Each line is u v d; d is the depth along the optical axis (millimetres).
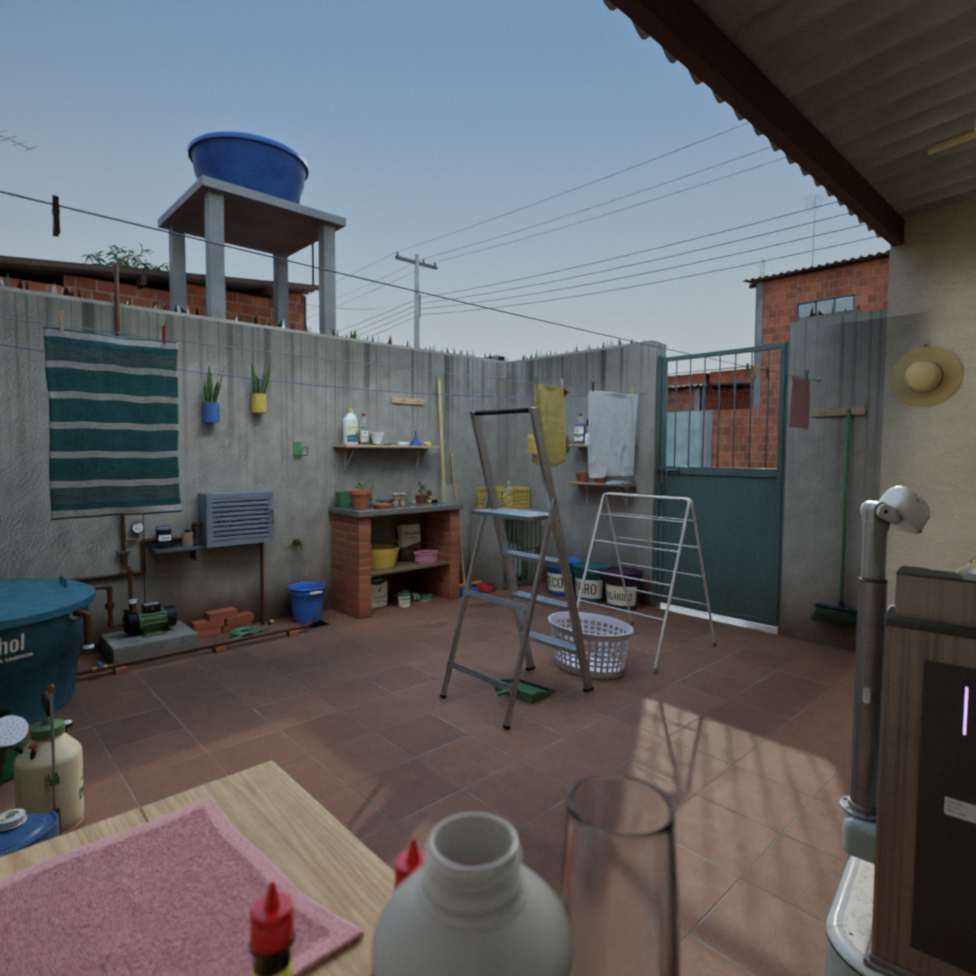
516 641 3906
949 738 1075
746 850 1871
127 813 645
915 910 1118
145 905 509
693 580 4578
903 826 1127
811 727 2709
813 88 2320
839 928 1256
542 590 5337
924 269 3421
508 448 5928
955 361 3326
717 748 2512
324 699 2981
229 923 491
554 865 1797
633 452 4711
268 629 4133
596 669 3253
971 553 3308
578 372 5261
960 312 3309
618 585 4657
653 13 1661
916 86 2268
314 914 500
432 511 5112
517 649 3749
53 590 2908
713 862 1815
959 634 1061
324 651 3690
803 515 3940
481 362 5658
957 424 3335
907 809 1122
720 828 1979
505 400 5896
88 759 2393
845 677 3317
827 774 2314
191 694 3033
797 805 2110
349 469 4751
